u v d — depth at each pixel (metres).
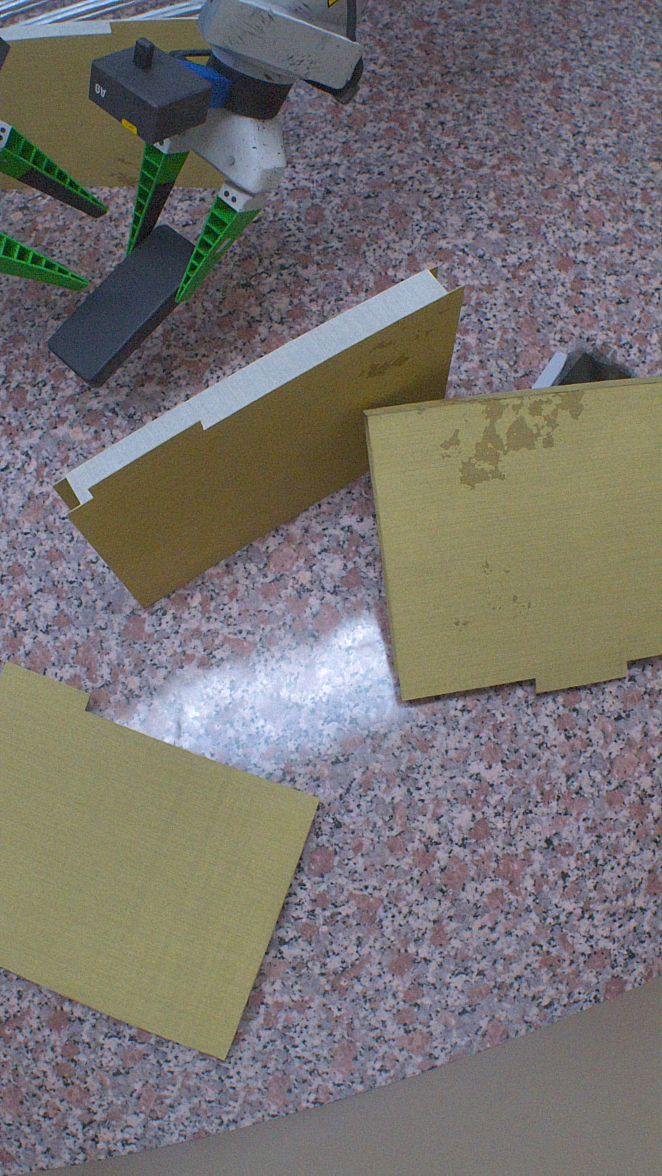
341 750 0.735
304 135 0.884
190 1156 0.613
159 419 0.570
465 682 0.717
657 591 0.703
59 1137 0.657
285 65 0.490
